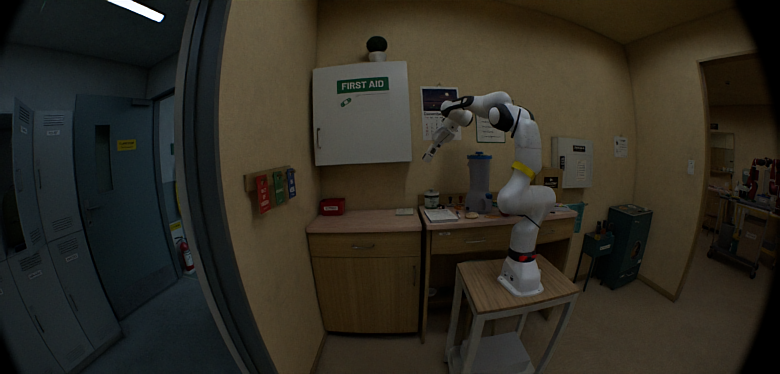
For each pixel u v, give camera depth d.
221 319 0.669
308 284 1.275
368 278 1.339
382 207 1.642
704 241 1.062
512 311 0.687
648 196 1.256
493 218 1.213
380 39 1.294
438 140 1.318
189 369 0.884
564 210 1.190
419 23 1.402
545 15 1.283
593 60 1.305
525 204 0.756
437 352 1.267
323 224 1.348
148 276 1.499
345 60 1.483
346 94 1.329
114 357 0.628
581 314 1.222
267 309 0.792
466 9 1.351
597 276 1.565
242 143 0.717
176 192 2.196
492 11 1.334
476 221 1.190
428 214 1.332
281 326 0.875
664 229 1.017
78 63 0.608
